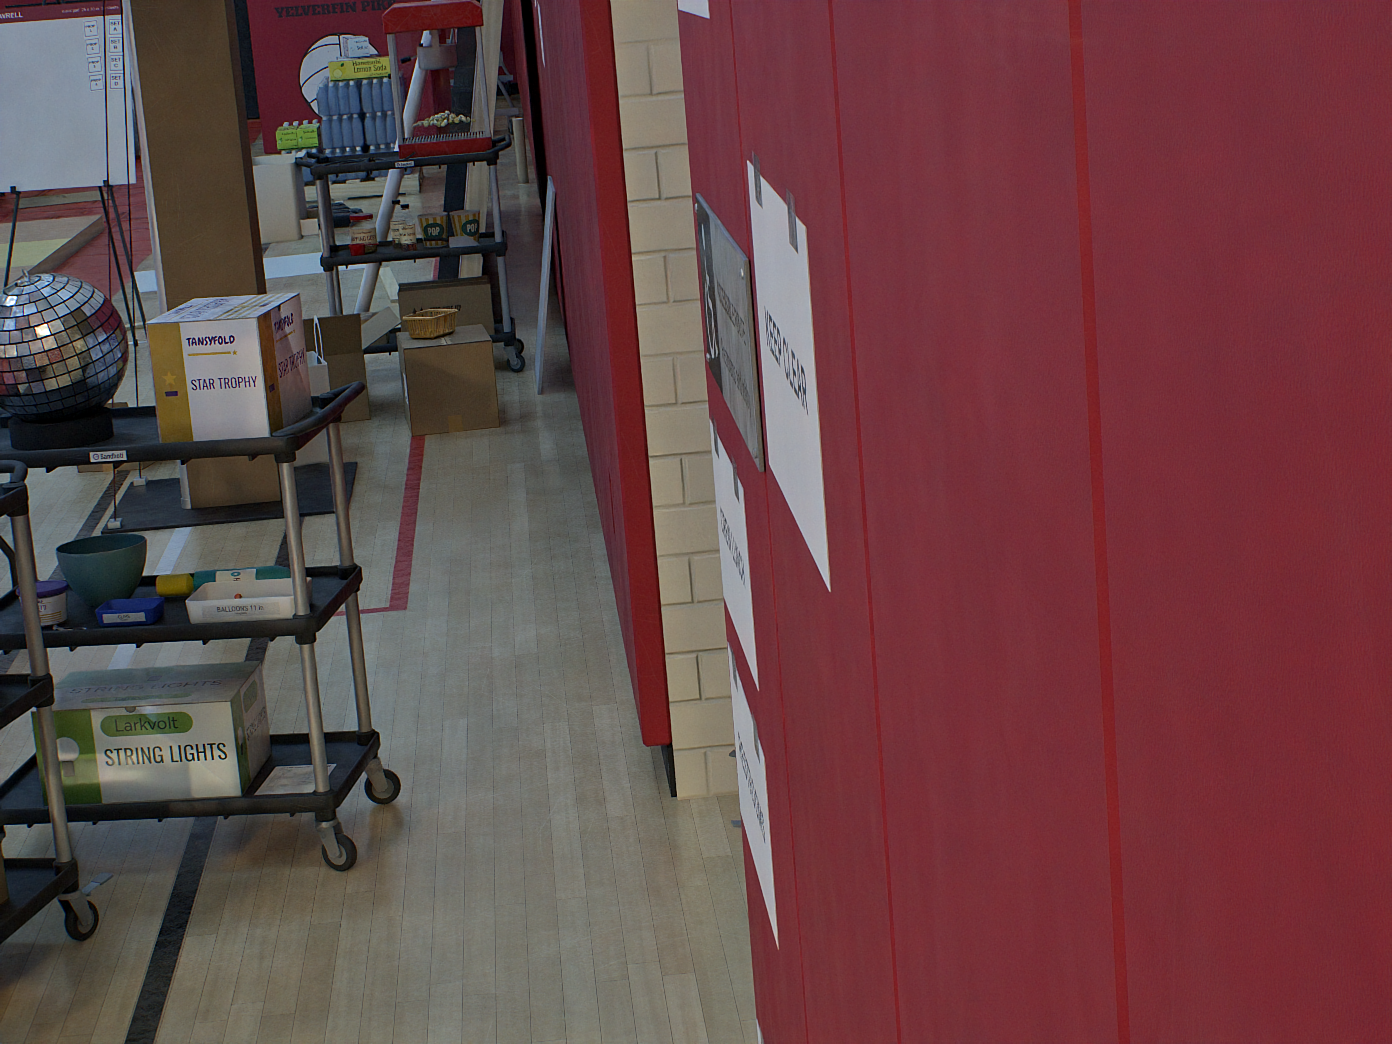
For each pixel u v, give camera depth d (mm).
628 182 5472
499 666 6854
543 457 9358
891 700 1408
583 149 6082
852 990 1754
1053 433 904
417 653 7033
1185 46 684
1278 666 650
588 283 6718
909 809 1376
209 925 5244
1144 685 800
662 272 5515
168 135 8675
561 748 6157
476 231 11198
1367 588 574
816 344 1611
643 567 5662
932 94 1091
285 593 5581
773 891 2358
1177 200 706
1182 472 728
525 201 17252
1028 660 991
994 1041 1161
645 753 6074
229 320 5330
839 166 1421
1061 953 979
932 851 1303
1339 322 576
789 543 1907
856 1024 1748
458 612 7406
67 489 9459
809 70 1515
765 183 1828
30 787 5719
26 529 5028
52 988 4993
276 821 5816
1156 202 730
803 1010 2163
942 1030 1327
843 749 1671
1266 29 610
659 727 5736
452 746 6235
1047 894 997
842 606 1601
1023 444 961
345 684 6804
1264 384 639
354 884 5402
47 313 5381
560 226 9937
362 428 10141
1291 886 657
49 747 5109
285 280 14425
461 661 6927
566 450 9444
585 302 7207
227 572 5679
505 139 11142
